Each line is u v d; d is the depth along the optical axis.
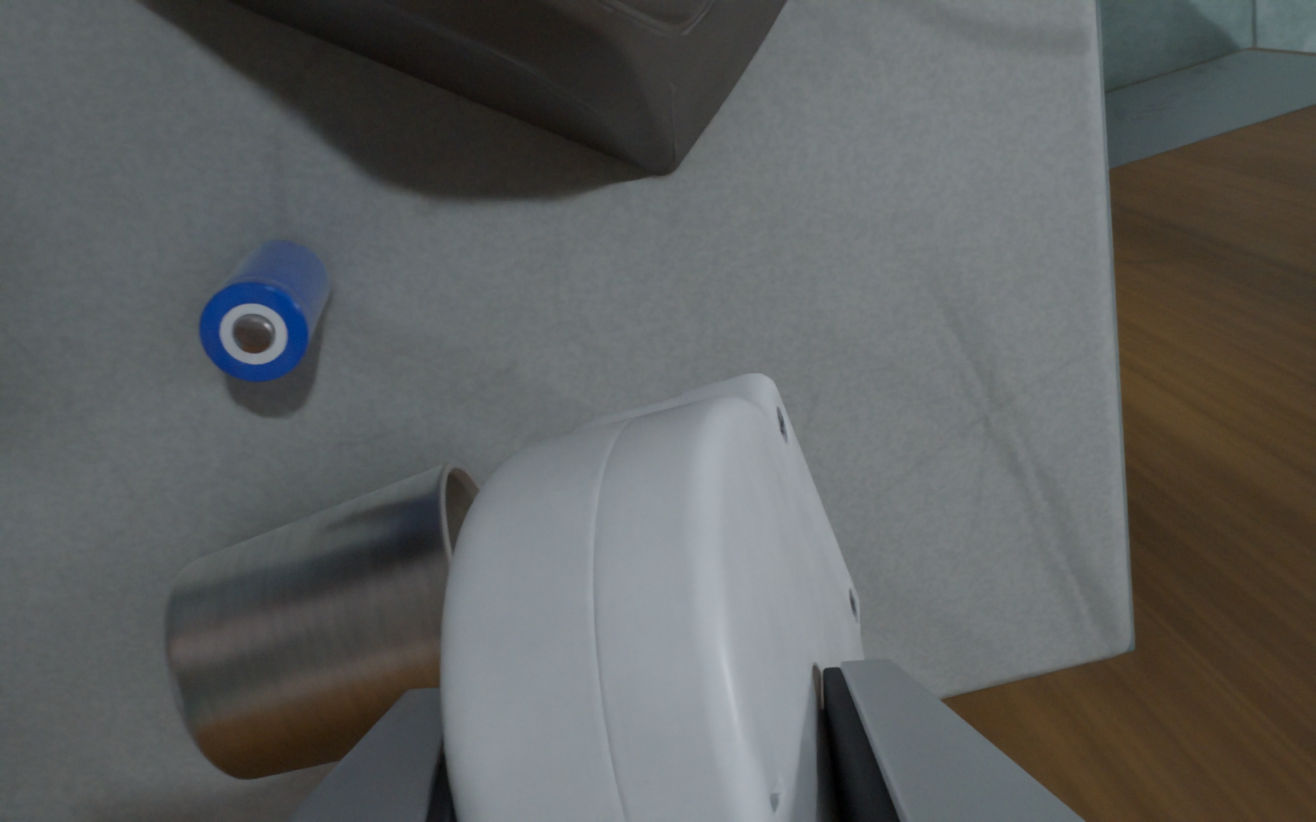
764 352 0.238
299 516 0.237
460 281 0.225
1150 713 0.357
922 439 0.249
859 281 0.235
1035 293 0.241
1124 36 1.097
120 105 0.206
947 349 0.242
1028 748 0.358
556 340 0.231
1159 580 0.415
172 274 0.217
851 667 0.129
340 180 0.215
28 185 0.209
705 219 0.227
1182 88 1.030
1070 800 0.335
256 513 0.235
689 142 0.216
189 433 0.228
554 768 0.105
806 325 0.237
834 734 0.125
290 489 0.235
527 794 0.106
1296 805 0.312
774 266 0.232
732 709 0.102
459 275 0.224
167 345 0.222
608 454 0.123
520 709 0.108
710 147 0.222
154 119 0.208
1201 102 0.971
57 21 0.201
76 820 0.254
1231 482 0.458
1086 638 0.272
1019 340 0.244
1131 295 0.651
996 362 0.245
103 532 0.233
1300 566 0.400
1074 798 0.335
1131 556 0.432
